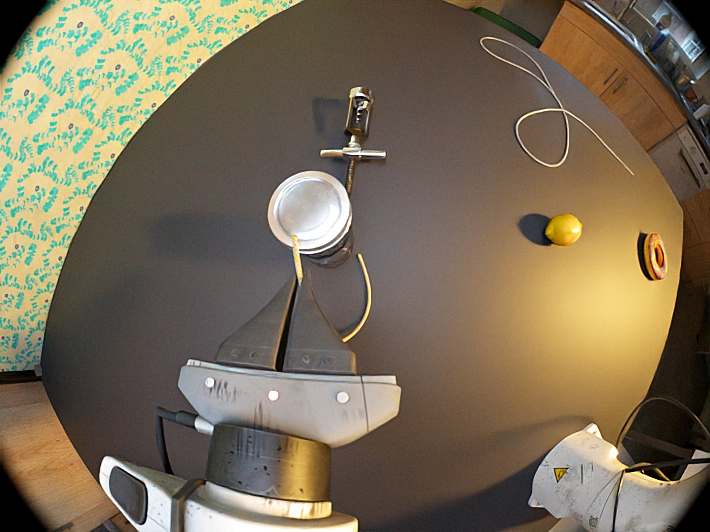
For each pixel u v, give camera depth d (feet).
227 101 1.317
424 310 1.084
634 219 1.108
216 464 0.254
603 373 0.976
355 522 0.251
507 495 0.896
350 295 1.105
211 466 0.256
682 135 1.584
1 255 0.516
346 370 0.432
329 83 1.297
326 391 0.394
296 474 0.267
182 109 1.340
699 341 2.991
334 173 1.195
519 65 1.320
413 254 1.123
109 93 0.910
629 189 1.143
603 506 0.385
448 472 0.953
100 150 1.136
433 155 1.195
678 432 2.562
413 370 1.046
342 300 1.103
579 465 0.700
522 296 1.075
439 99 1.256
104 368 1.075
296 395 0.386
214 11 1.084
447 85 1.275
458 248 1.120
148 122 1.353
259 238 1.158
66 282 1.186
